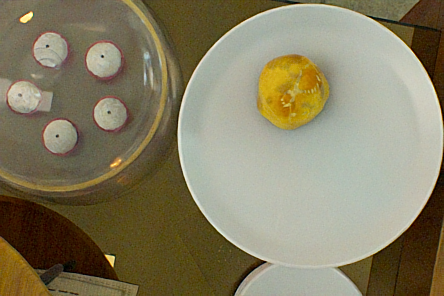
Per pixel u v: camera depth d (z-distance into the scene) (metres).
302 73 0.673
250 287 0.776
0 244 0.646
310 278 0.781
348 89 0.710
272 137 0.707
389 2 1.370
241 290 0.784
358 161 0.706
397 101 0.709
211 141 0.707
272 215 0.703
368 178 0.705
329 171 0.706
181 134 0.699
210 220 0.694
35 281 0.644
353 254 0.694
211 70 0.707
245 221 0.702
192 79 0.701
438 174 0.698
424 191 0.697
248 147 0.707
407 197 0.701
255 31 0.709
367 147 0.707
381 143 0.707
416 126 0.707
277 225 0.702
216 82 0.709
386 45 0.708
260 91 0.684
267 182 0.705
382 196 0.704
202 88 0.706
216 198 0.702
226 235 0.693
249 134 0.708
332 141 0.707
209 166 0.705
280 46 0.712
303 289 0.782
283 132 0.708
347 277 0.776
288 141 0.707
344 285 0.777
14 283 0.643
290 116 0.675
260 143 0.707
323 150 0.707
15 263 0.644
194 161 0.702
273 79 0.670
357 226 0.702
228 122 0.708
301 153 0.707
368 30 0.708
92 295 0.834
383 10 1.370
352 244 0.698
